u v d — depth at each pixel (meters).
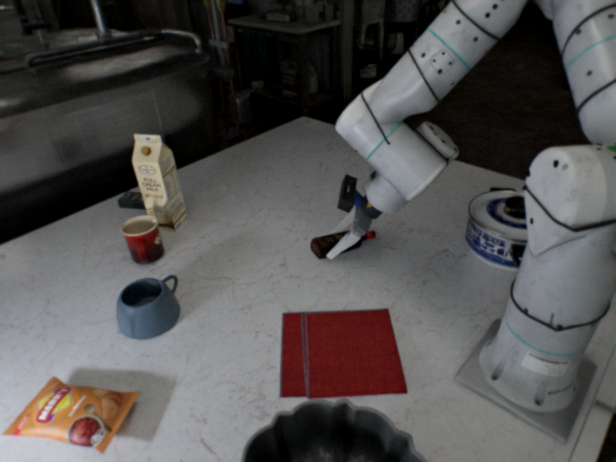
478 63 5.662
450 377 0.771
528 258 0.619
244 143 1.653
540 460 0.647
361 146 0.808
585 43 0.602
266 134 1.718
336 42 3.775
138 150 1.072
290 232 1.156
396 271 1.011
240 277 1.013
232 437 0.693
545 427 0.676
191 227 1.192
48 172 1.329
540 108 4.239
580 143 3.551
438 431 0.689
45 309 0.947
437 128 0.880
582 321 0.601
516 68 5.411
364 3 5.294
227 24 4.117
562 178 0.510
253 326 0.886
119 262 1.075
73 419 0.678
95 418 0.680
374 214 0.967
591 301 0.579
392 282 0.981
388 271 1.012
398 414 0.716
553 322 0.614
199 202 1.302
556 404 0.694
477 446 0.668
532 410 0.699
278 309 0.923
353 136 0.806
